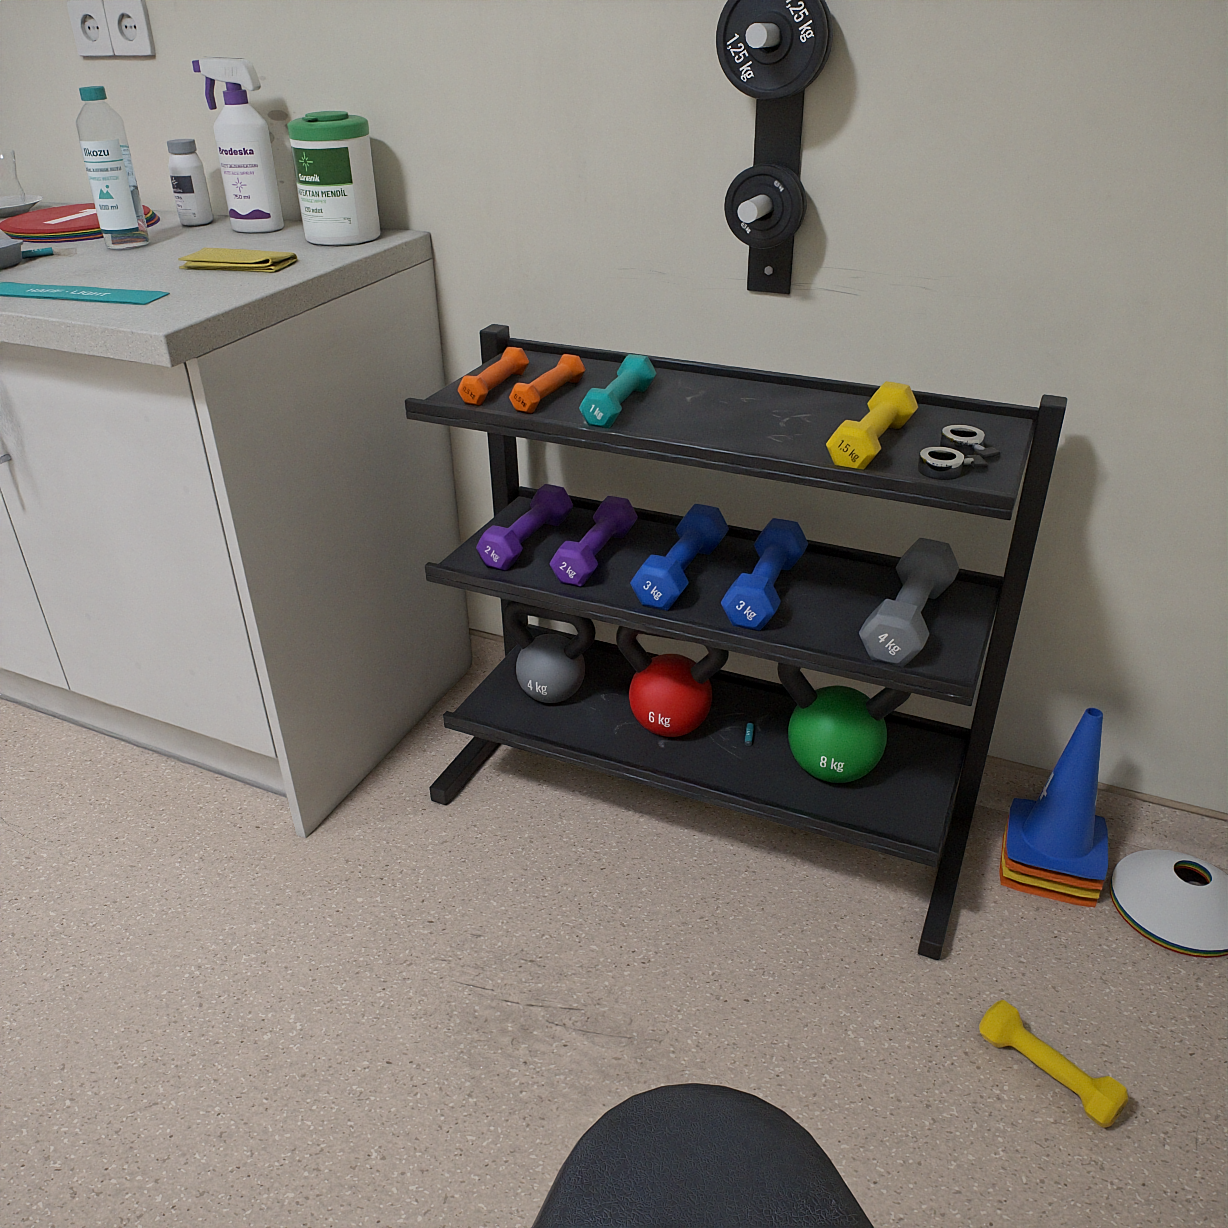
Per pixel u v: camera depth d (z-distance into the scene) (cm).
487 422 128.5
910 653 122.4
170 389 124.5
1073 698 151.5
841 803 142.6
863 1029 130.6
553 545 151.8
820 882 151.7
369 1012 133.7
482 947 142.5
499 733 155.5
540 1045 129.3
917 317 134.2
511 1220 110.9
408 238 153.3
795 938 143.1
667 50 130.5
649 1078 125.3
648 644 179.6
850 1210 31.7
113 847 159.4
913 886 150.7
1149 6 108.1
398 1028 131.6
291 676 149.1
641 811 165.0
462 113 145.9
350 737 166.2
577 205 145.7
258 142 151.9
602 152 140.5
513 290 156.6
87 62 167.9
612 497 152.6
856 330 138.3
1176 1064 125.2
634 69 133.4
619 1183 32.4
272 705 147.2
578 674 159.7
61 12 165.1
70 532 147.1
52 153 180.6
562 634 177.1
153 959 141.1
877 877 152.3
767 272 138.4
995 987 135.5
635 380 132.8
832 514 153.1
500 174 148.2
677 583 133.8
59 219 162.8
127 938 144.2
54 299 128.6
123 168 145.6
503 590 141.1
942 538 147.8
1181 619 139.1
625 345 153.4
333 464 147.8
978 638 129.7
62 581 154.0
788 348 143.4
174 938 144.2
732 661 173.9
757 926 145.0
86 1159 116.8
